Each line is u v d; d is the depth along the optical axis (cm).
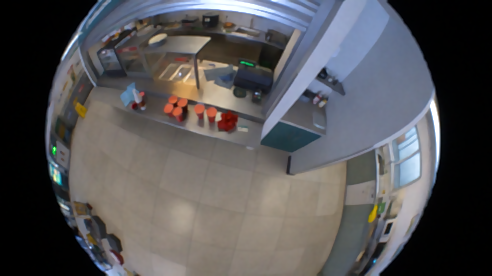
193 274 97.0
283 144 177.6
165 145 178.5
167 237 122.4
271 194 179.8
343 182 208.0
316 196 188.3
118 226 95.2
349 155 84.0
